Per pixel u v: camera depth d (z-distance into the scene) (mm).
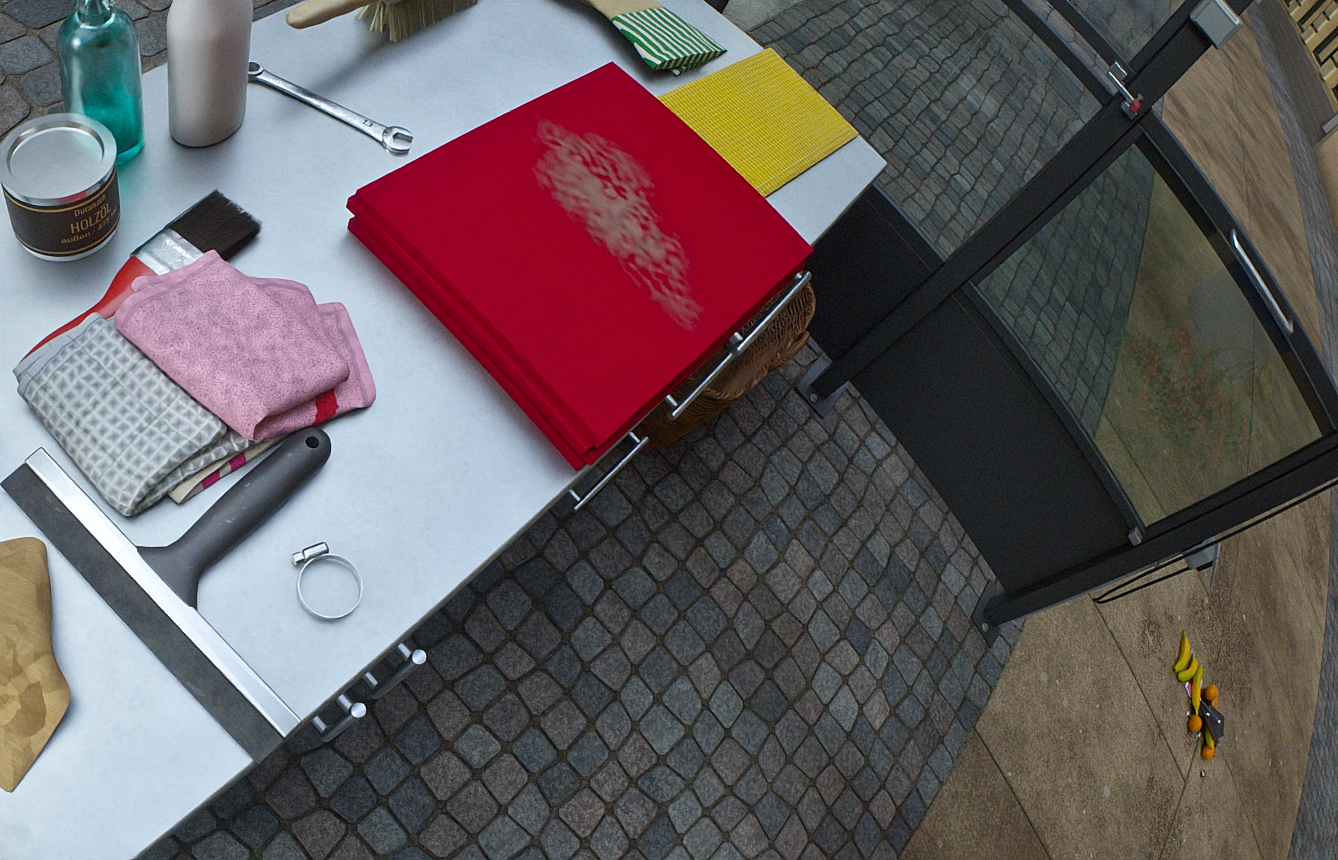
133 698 541
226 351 559
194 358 554
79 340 579
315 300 630
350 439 596
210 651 540
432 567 571
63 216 584
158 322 563
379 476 589
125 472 556
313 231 650
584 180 623
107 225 621
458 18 745
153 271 616
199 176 665
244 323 580
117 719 537
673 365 574
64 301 626
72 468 586
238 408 544
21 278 631
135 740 533
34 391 575
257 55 714
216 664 538
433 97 704
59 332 601
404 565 570
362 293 633
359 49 721
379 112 695
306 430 575
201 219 634
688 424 1443
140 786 525
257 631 555
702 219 620
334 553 572
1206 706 1409
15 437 592
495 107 704
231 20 556
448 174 618
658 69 725
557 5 764
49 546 569
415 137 687
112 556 556
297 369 562
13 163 578
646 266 600
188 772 528
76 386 570
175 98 626
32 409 585
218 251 622
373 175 670
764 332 1553
